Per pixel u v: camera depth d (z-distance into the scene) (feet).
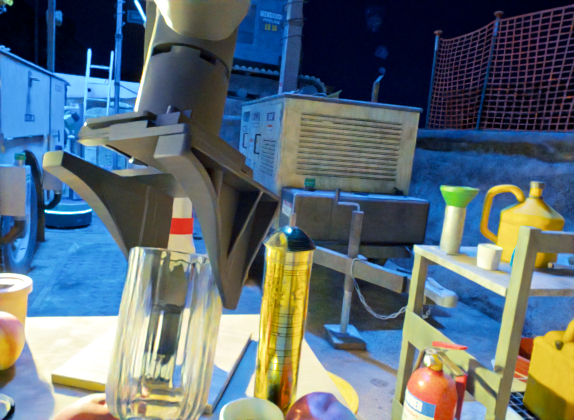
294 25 15.119
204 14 0.823
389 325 9.589
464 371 4.092
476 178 13.201
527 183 11.501
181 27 0.874
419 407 3.915
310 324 9.267
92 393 1.867
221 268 0.910
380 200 9.549
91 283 10.384
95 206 0.984
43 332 2.349
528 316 9.897
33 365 2.034
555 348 4.871
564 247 3.601
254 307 9.893
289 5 15.194
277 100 10.438
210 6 0.802
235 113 20.500
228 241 0.934
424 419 3.896
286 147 9.989
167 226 1.130
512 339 3.623
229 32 0.909
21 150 9.092
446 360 3.856
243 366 2.193
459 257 4.584
